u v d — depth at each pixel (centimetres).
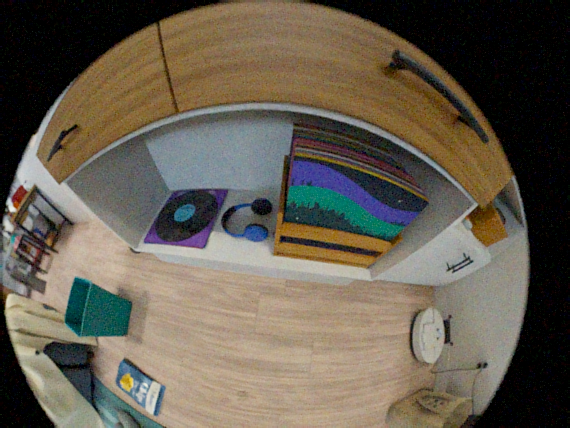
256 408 43.4
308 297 64.3
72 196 56.8
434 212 18.8
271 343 56.0
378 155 23.6
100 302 38.3
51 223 91.5
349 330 57.3
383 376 45.7
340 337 56.2
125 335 51.4
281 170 51.7
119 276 66.7
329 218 30.7
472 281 31.3
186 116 10.4
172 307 61.2
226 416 41.0
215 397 44.9
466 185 6.3
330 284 66.8
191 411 40.5
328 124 31.5
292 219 33.2
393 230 28.5
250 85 6.9
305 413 41.8
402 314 58.5
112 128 7.6
